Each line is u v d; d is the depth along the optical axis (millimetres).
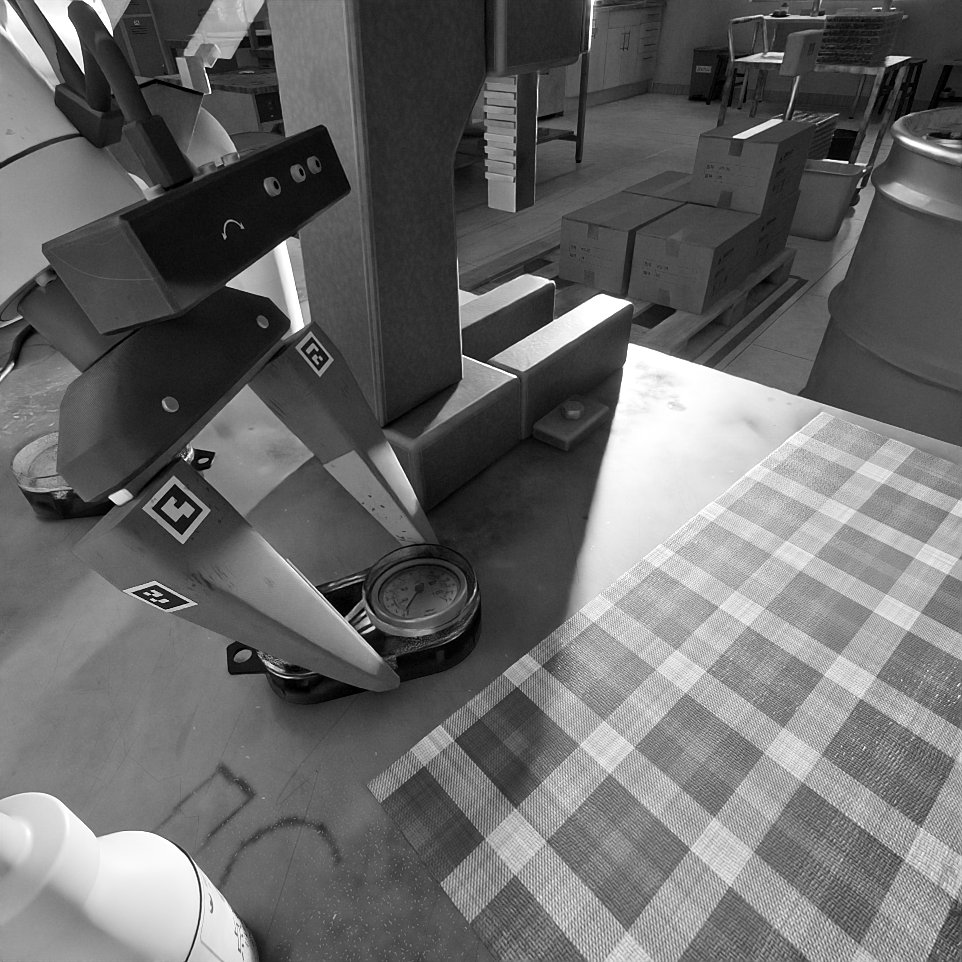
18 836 133
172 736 293
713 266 2077
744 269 2360
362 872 246
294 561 380
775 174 2230
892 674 306
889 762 272
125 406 206
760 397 513
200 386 231
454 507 415
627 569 368
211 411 254
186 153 566
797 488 418
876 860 243
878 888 235
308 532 400
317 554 384
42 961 143
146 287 156
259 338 265
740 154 2222
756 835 251
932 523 389
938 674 306
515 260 2643
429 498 402
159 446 211
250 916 235
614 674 310
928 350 1010
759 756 276
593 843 250
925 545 374
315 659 257
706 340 2275
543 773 272
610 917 230
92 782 277
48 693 313
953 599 342
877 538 380
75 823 143
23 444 487
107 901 153
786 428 478
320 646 254
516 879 241
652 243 2149
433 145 324
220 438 486
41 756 287
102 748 289
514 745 283
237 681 315
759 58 3271
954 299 953
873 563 364
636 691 302
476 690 308
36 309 214
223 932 188
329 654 257
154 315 161
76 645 335
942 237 943
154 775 278
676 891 236
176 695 310
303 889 242
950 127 1154
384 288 338
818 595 346
